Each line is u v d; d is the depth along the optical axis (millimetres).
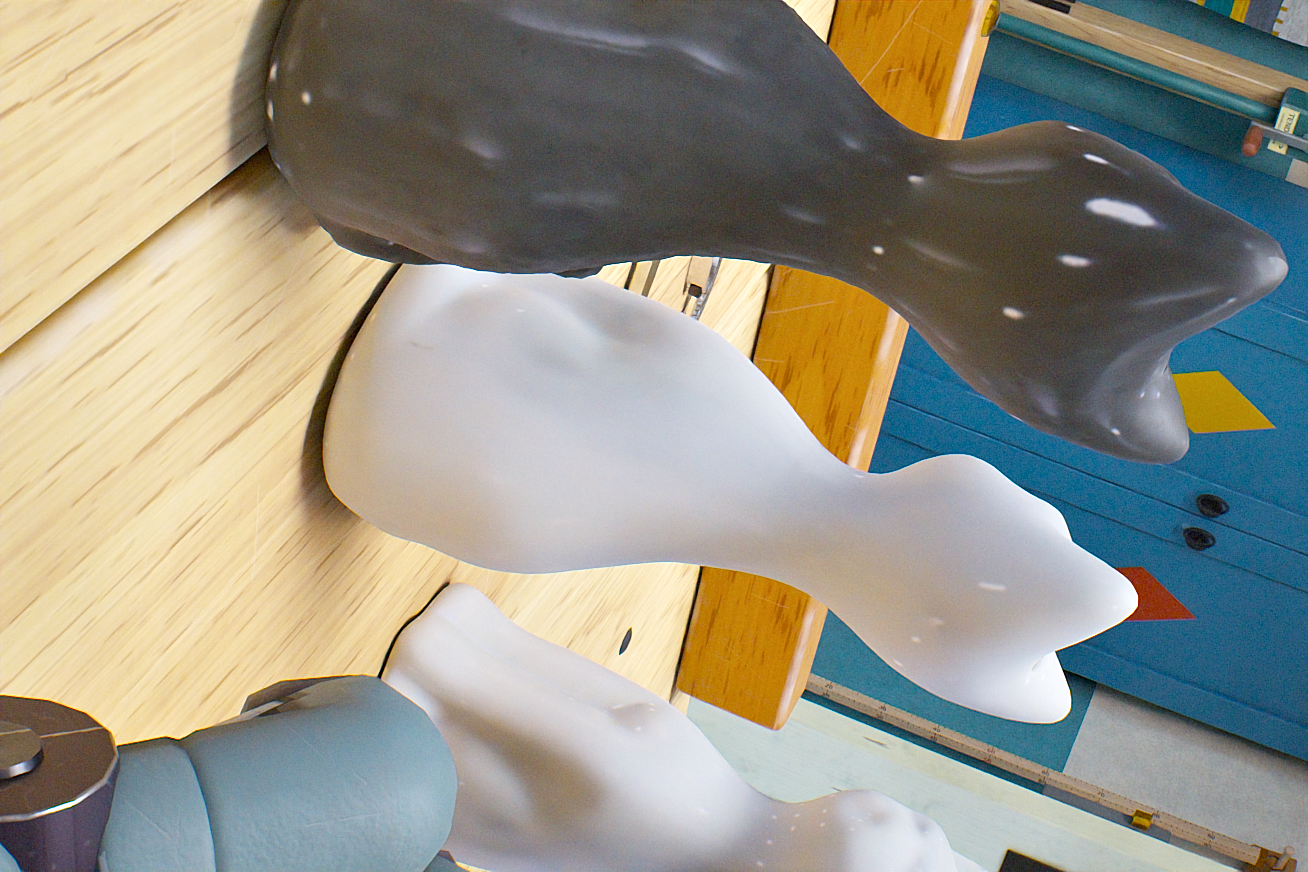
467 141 234
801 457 294
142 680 263
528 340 294
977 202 234
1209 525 3502
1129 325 227
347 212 244
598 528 289
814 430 566
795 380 561
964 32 506
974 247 232
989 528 281
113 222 222
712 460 289
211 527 269
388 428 287
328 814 117
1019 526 281
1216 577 3546
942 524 283
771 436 294
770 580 591
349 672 340
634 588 526
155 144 226
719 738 2244
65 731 114
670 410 291
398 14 237
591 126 236
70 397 223
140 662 261
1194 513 3509
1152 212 228
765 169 238
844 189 239
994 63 3801
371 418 287
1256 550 3489
